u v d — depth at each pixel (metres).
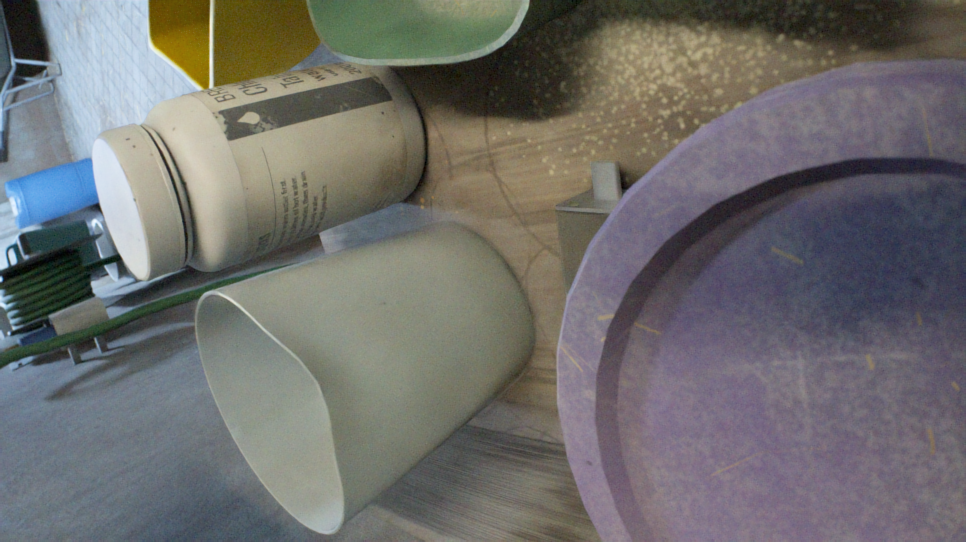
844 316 0.102
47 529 0.452
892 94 0.081
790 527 0.124
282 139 0.278
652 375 0.137
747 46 0.208
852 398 0.106
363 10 0.289
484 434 0.389
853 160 0.089
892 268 0.094
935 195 0.085
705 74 0.223
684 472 0.140
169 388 0.783
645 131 0.249
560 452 0.343
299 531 0.374
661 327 0.131
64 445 0.662
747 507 0.131
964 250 0.084
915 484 0.101
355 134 0.304
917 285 0.091
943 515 0.098
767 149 0.098
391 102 0.321
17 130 4.404
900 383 0.098
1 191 4.326
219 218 0.263
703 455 0.135
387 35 0.283
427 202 0.359
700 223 0.113
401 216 0.381
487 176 0.320
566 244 0.261
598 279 0.133
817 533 0.120
